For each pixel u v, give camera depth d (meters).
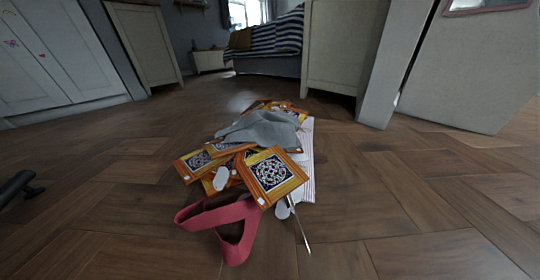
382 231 0.201
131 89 1.001
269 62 1.528
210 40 2.823
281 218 0.231
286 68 1.397
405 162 0.336
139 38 0.985
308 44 0.657
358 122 0.550
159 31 1.058
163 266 0.168
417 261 0.163
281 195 0.227
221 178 0.244
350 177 0.305
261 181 0.245
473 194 0.240
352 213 0.232
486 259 0.155
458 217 0.206
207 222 0.184
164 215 0.233
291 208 0.229
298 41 1.088
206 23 2.624
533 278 0.133
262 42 1.451
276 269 0.169
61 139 0.503
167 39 1.115
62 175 0.316
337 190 0.277
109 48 0.825
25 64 0.608
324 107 0.705
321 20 0.569
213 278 0.160
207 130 0.523
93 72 0.816
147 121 0.634
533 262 0.145
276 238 0.204
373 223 0.213
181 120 0.621
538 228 0.177
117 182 0.299
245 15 3.227
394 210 0.229
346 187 0.282
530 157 0.324
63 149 0.432
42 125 0.671
